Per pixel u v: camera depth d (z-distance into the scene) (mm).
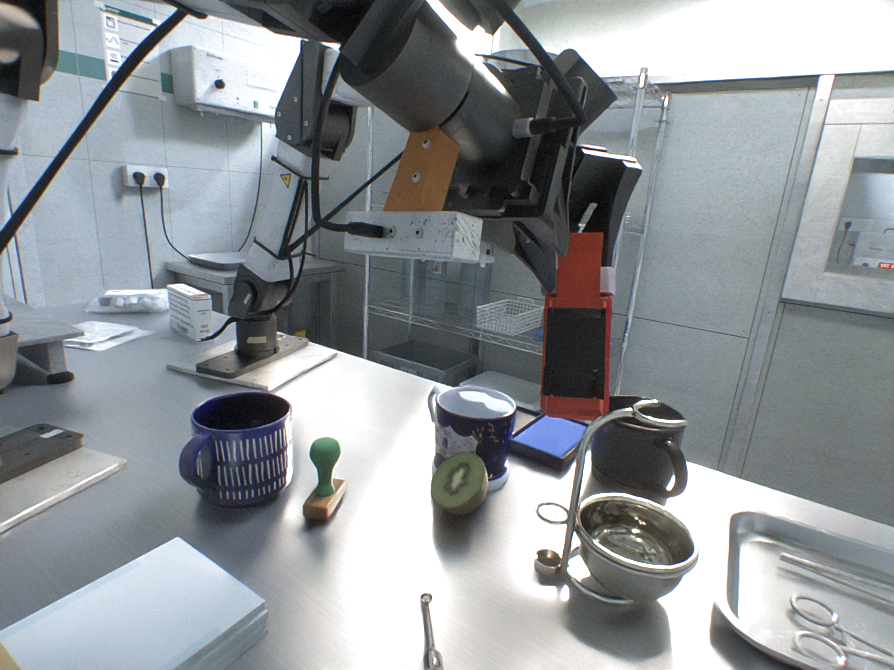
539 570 399
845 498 1694
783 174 1625
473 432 482
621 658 330
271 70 2324
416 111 272
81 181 1946
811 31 3267
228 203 2467
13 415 592
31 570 368
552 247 373
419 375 2210
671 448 475
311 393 714
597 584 393
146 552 393
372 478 516
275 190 700
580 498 506
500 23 264
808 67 1528
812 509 514
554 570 395
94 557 384
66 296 1984
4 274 1312
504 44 4194
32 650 277
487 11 246
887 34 3069
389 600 364
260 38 2425
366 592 370
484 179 328
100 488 468
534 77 320
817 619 363
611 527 424
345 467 532
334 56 604
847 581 403
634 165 468
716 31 3556
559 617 359
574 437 605
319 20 251
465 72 270
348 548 413
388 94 259
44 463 485
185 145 2240
